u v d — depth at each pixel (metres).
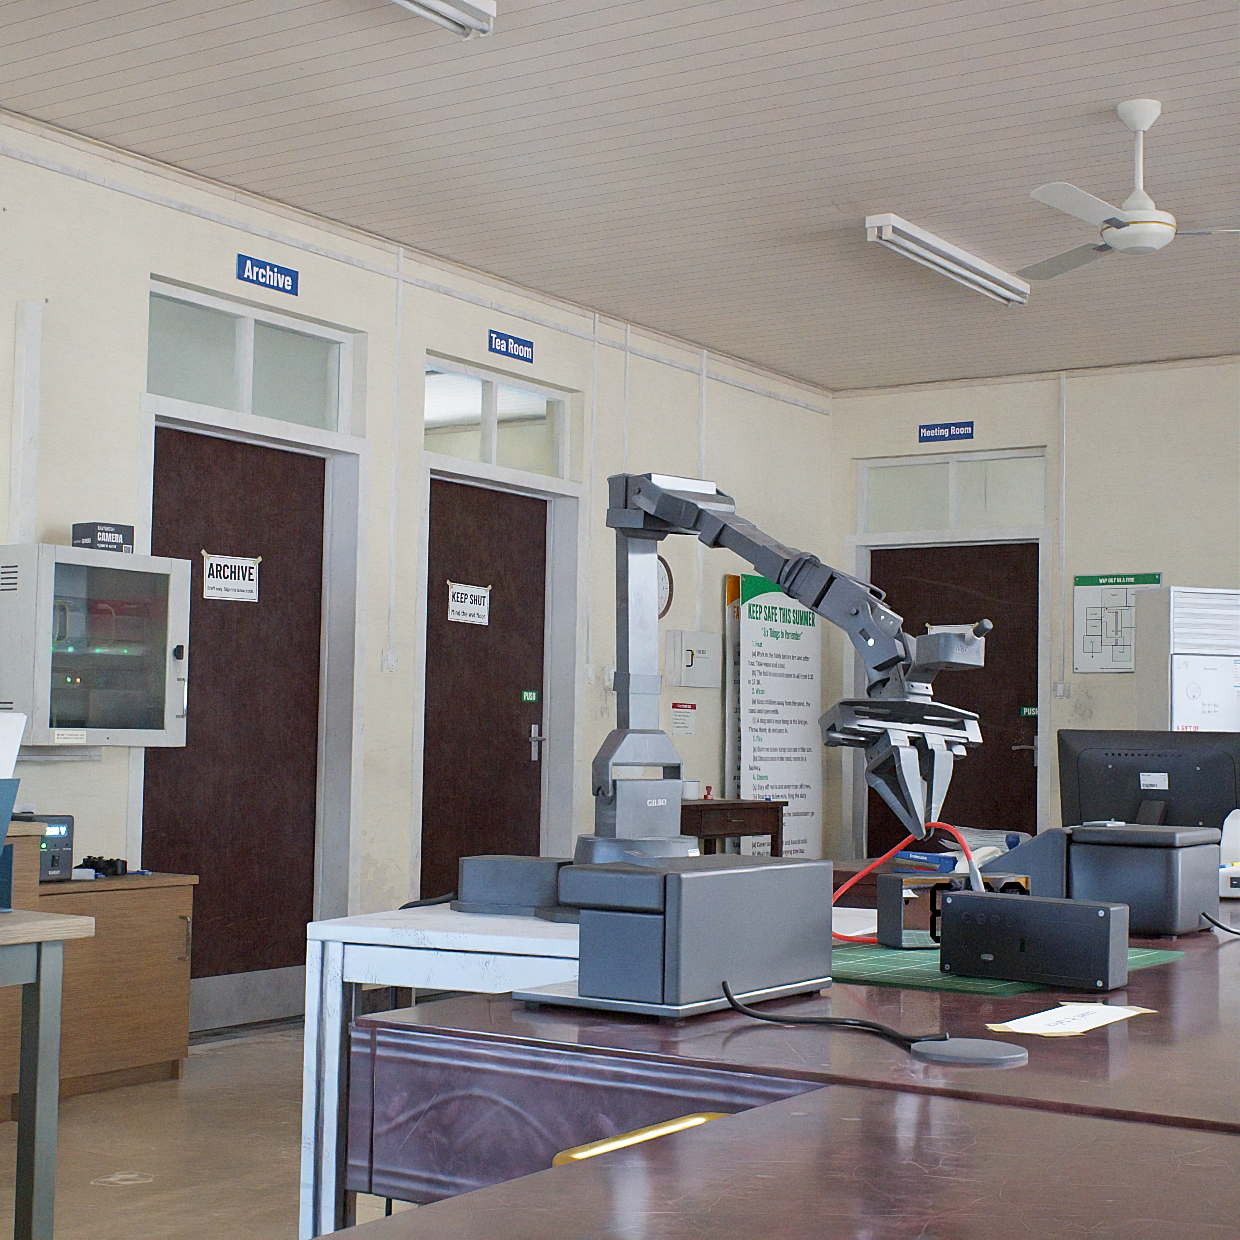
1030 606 9.804
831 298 8.146
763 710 9.405
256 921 6.927
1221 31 5.032
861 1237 0.692
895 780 1.712
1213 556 9.156
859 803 10.177
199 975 6.694
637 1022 1.185
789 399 9.887
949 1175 0.794
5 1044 5.074
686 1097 1.059
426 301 7.518
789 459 9.910
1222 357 9.156
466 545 7.958
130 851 6.230
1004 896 1.425
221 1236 4.023
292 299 6.898
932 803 1.689
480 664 8.023
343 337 7.224
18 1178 2.787
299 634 7.132
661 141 6.048
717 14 4.980
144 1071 5.745
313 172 6.452
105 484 6.175
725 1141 0.853
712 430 9.283
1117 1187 0.778
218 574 6.797
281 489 7.065
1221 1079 1.019
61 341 6.037
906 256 7.077
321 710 7.198
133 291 6.284
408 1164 1.160
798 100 5.637
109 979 5.575
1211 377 9.208
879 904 1.631
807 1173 0.793
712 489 2.014
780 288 7.983
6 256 5.868
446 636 7.841
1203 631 8.543
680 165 6.297
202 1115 5.284
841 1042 1.121
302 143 6.136
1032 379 9.691
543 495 8.348
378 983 1.854
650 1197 0.746
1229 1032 1.188
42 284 5.979
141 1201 4.308
